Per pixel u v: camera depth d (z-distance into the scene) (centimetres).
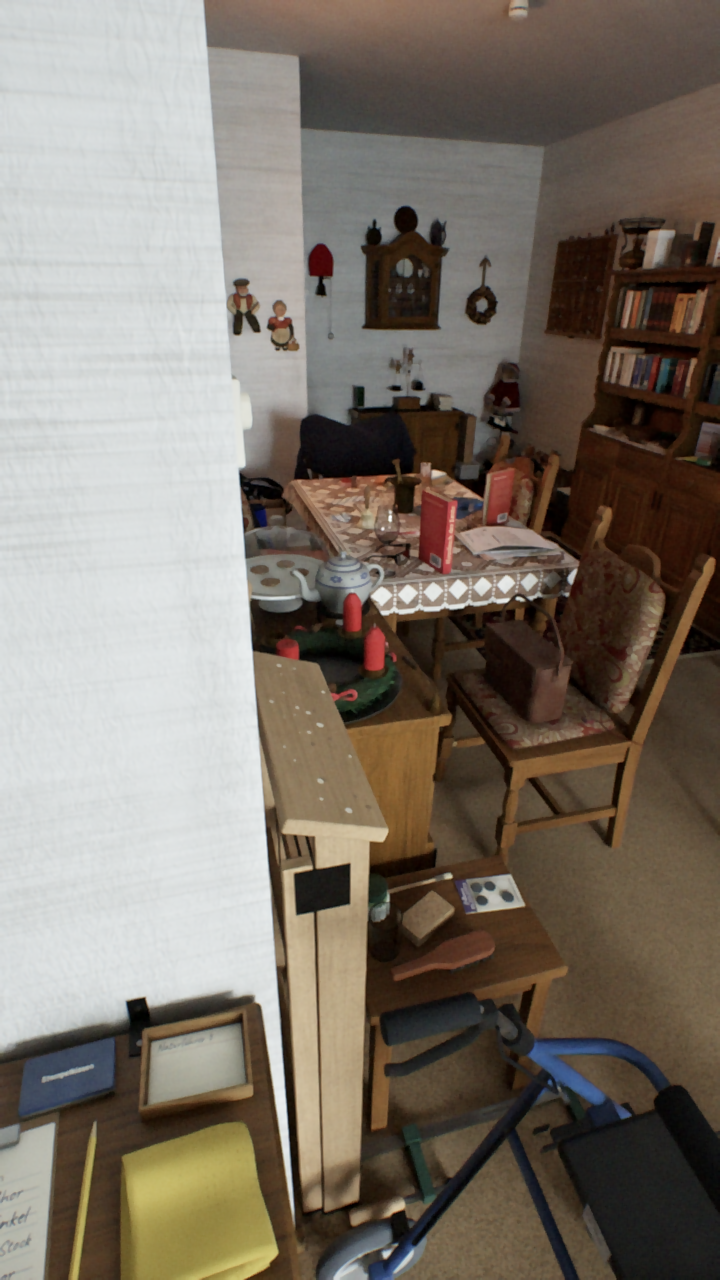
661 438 405.6
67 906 69.3
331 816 77.9
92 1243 61.6
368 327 522.1
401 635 340.1
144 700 60.2
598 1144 86.0
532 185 515.1
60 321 44.8
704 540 344.5
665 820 222.7
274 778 81.3
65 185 41.5
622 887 197.3
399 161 484.2
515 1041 76.3
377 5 260.1
